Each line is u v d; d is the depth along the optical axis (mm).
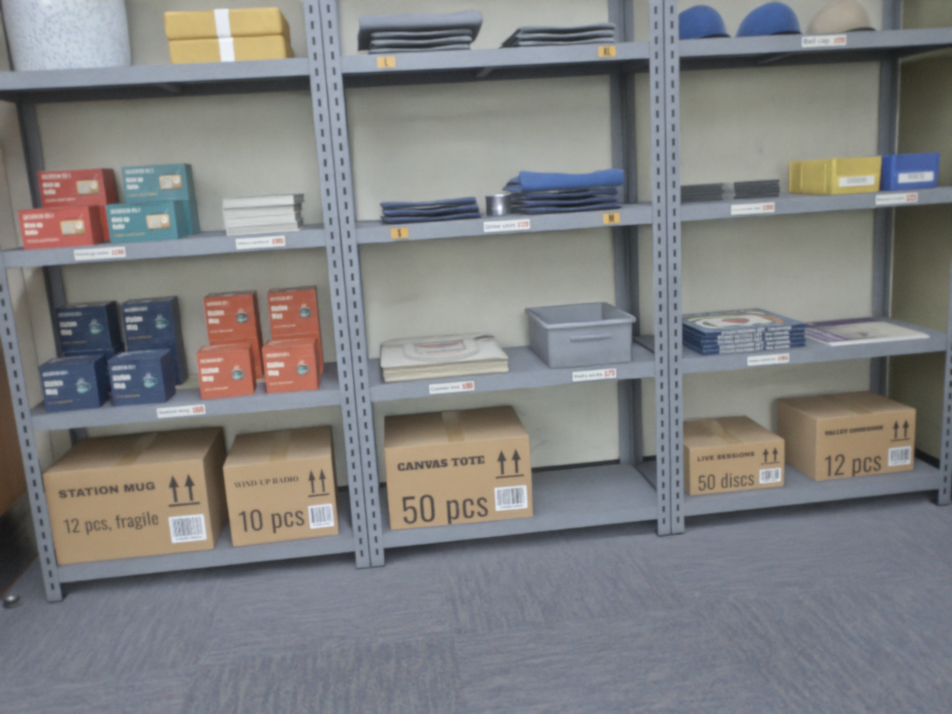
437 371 2457
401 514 2509
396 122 2667
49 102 2515
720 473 2633
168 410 2343
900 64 2820
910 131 2798
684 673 1899
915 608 2107
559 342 2465
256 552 2456
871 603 2143
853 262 2937
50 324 2663
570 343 2470
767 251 2893
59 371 2315
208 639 2167
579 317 2785
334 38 2207
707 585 2283
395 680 1940
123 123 2574
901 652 1928
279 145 2640
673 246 2422
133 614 2319
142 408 2337
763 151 2823
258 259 2699
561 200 2527
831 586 2238
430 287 2781
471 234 2350
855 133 2848
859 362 3013
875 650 1942
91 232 2257
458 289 2793
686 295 2889
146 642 2171
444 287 2787
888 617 2074
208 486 2456
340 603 2309
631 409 2892
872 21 2782
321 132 2248
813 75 2793
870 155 2869
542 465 2948
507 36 2656
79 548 2418
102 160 2588
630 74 2700
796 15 2749
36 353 2671
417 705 1844
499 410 2780
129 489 2400
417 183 2711
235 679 1983
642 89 2737
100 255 2243
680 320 2467
